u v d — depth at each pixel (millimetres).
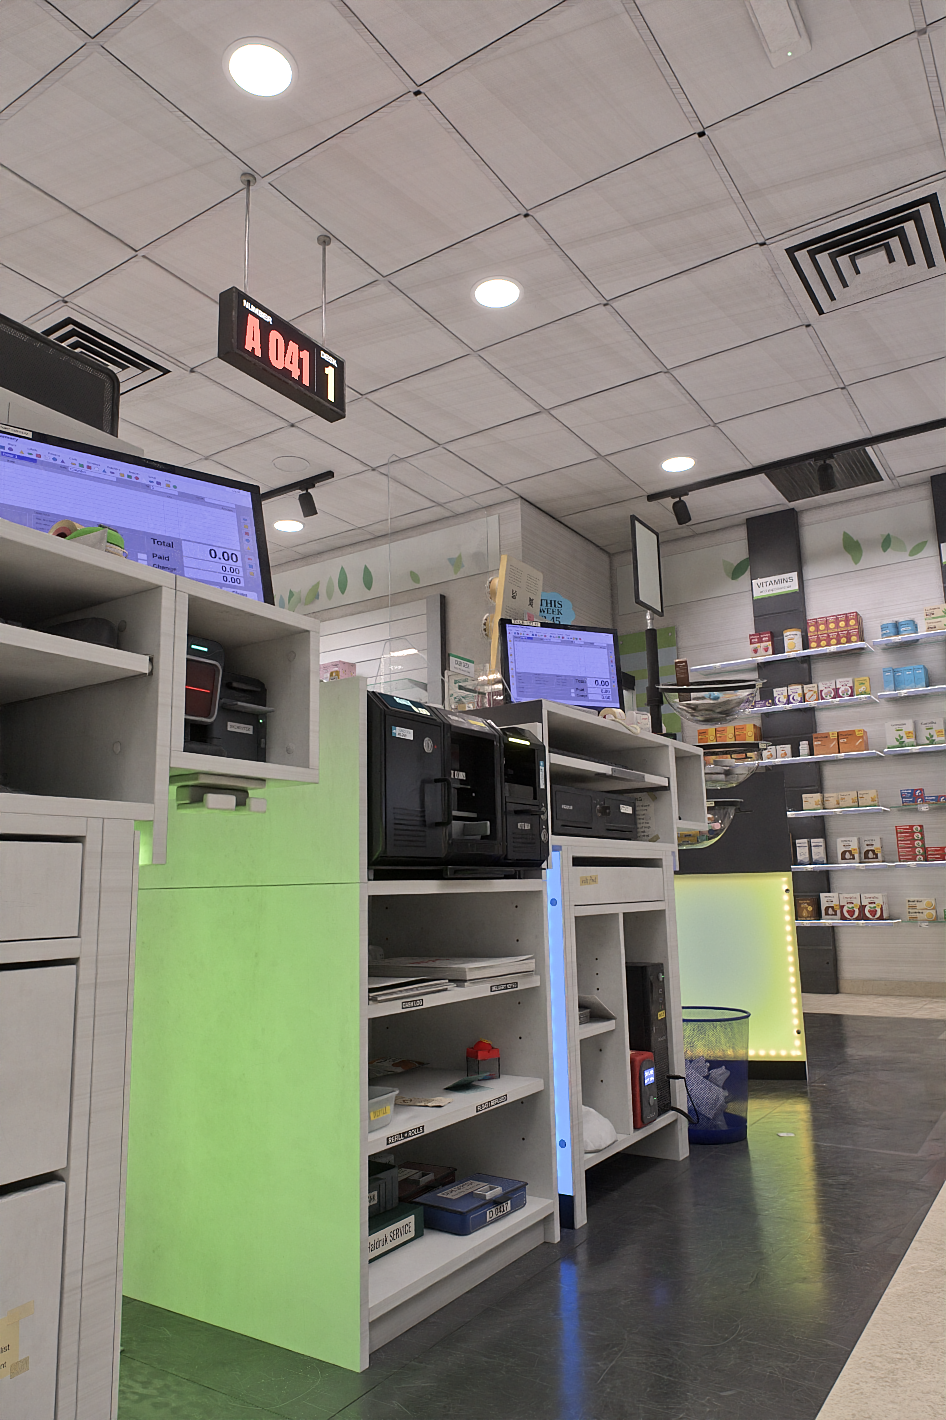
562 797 1947
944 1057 3415
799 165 3085
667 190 3183
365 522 5988
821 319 3922
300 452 5016
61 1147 922
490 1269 1581
